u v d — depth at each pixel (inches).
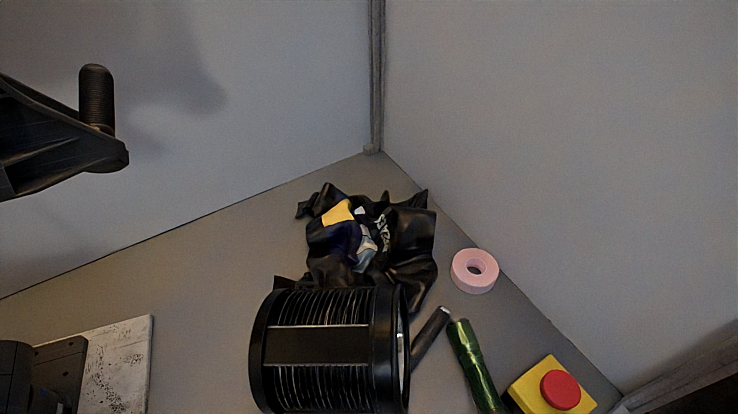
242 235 24.97
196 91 20.26
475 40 17.36
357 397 15.09
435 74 20.89
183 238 24.78
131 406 17.88
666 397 15.48
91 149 10.76
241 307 21.65
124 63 17.63
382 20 22.73
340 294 16.43
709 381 13.53
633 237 14.63
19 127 9.23
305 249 24.29
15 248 20.47
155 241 24.61
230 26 19.08
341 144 28.73
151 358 19.75
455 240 24.84
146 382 18.65
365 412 15.07
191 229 25.27
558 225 17.72
